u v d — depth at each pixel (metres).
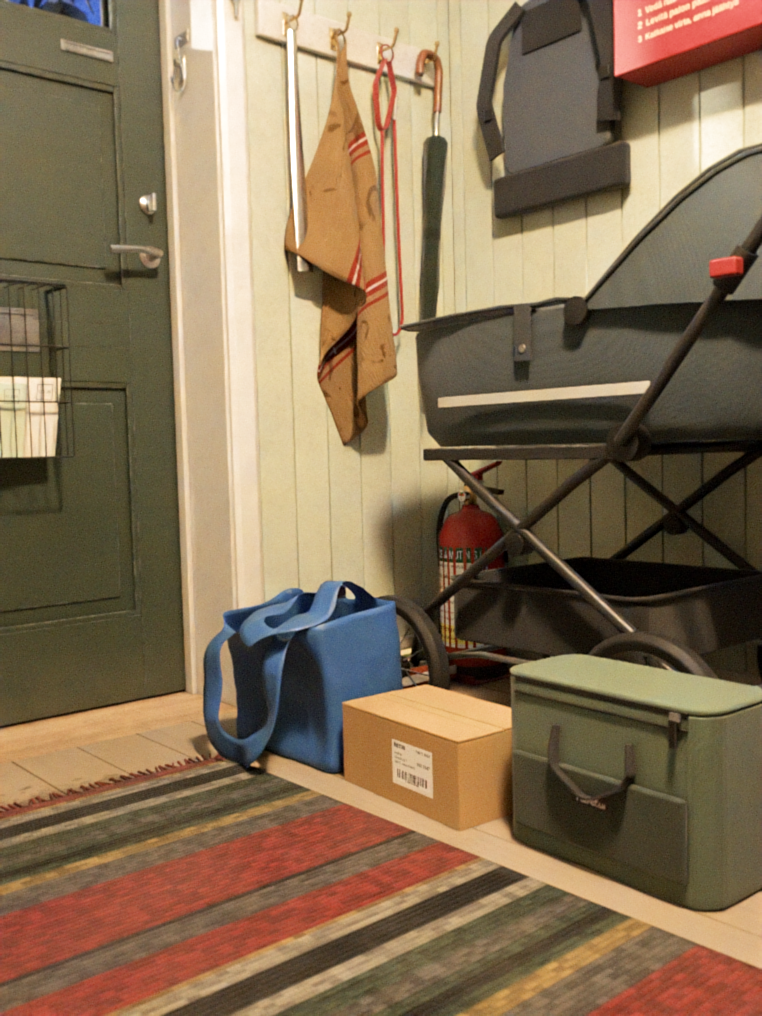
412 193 2.472
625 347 1.571
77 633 2.148
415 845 1.394
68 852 1.402
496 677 2.385
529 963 1.069
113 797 1.622
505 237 2.427
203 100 2.130
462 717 1.567
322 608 1.744
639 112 2.120
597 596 1.587
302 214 2.186
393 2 2.407
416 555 2.509
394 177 2.426
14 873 1.336
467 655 1.815
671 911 1.189
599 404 1.624
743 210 1.441
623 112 2.150
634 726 1.237
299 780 1.696
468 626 1.860
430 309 2.426
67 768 1.795
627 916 1.169
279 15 2.174
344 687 1.724
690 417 1.524
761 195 1.440
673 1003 0.986
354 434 2.347
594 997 1.001
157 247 2.244
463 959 1.081
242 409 2.145
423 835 1.429
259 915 1.197
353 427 2.348
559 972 1.050
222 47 2.089
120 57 2.173
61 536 2.123
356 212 2.222
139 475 2.231
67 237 2.113
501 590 1.791
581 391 1.633
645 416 1.481
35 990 1.042
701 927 1.148
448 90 2.534
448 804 1.469
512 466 2.455
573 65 2.188
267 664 1.720
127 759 1.839
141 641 2.247
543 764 1.348
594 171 2.160
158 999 1.018
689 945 1.098
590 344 1.618
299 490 2.268
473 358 1.820
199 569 2.263
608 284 1.568
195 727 2.041
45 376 2.086
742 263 1.328
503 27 2.302
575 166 2.197
